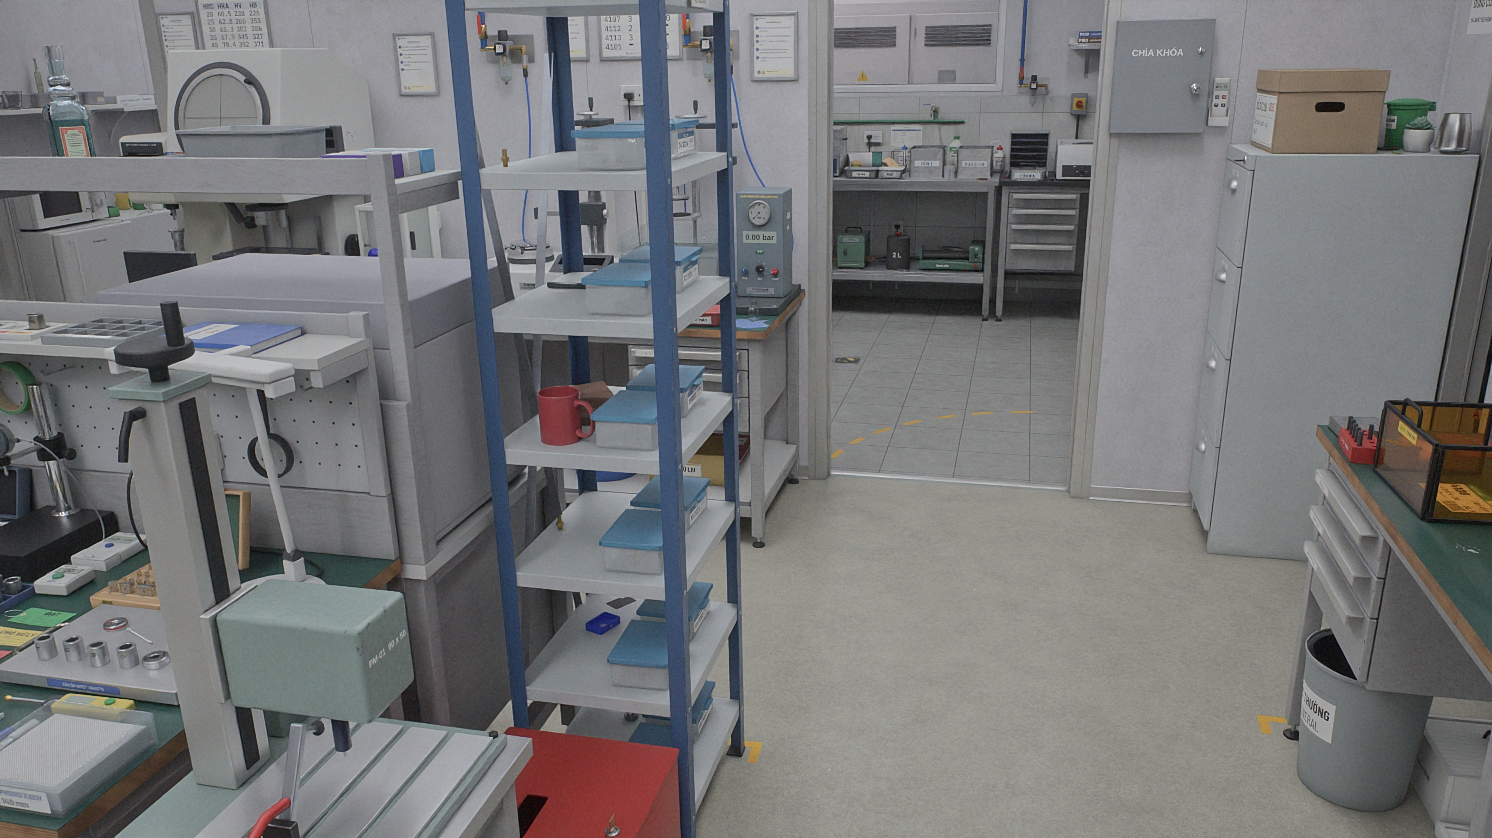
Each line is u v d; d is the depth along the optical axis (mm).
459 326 2088
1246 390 3587
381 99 4436
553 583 2201
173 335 1222
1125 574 3641
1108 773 2641
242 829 1297
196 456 1272
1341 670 2632
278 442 1893
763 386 3931
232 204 4131
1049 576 3636
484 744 1451
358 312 1820
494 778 1418
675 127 2113
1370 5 3548
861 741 2780
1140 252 3942
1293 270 3444
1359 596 2264
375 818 1318
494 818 1483
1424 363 3438
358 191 1815
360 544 1955
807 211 4174
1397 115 3468
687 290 2250
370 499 1920
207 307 1982
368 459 1891
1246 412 3608
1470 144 3331
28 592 1831
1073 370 5973
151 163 1890
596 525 2433
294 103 3941
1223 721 2837
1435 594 1811
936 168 7000
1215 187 3819
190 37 4541
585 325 2013
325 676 1281
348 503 1934
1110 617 3367
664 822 2110
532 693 2297
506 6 1866
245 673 1309
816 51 3986
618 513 2495
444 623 2182
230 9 4462
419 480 1936
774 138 4119
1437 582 1806
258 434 1727
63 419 2035
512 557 2200
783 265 3918
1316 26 3600
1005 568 3698
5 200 5068
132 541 1989
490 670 2393
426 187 1902
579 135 1947
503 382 2278
